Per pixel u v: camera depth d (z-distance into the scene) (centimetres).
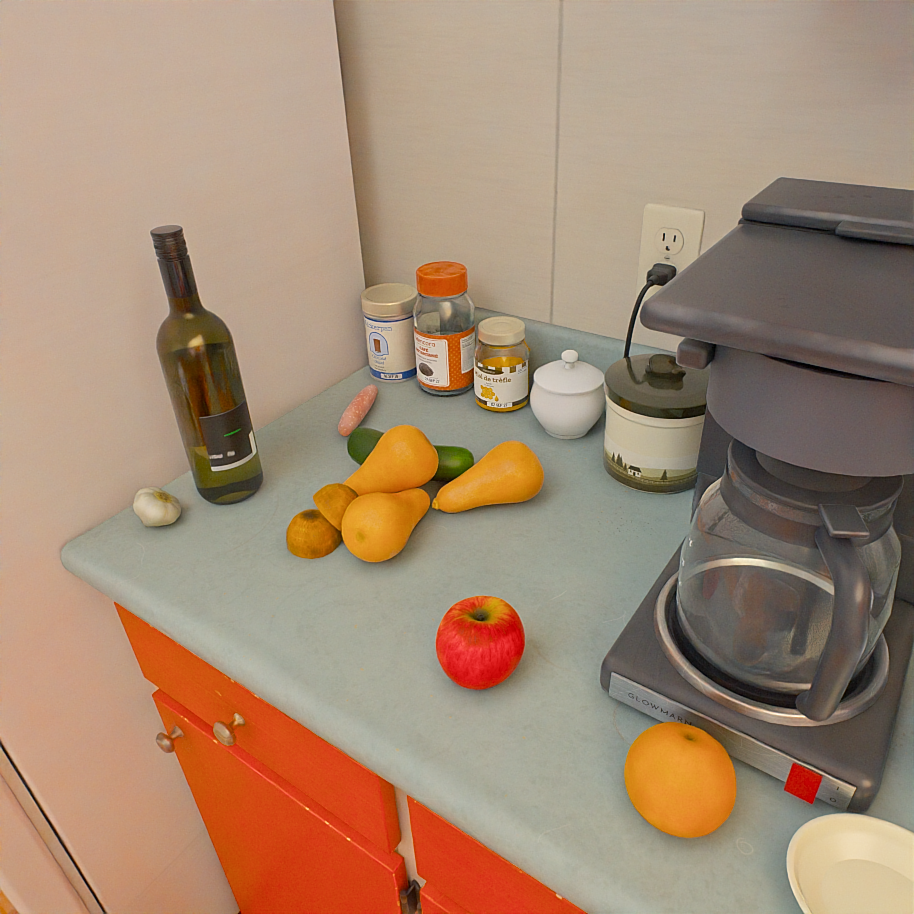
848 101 68.1
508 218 94.9
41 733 84.8
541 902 55.4
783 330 37.3
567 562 72.0
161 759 102.0
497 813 50.9
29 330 70.5
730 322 38.6
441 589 69.5
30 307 69.9
